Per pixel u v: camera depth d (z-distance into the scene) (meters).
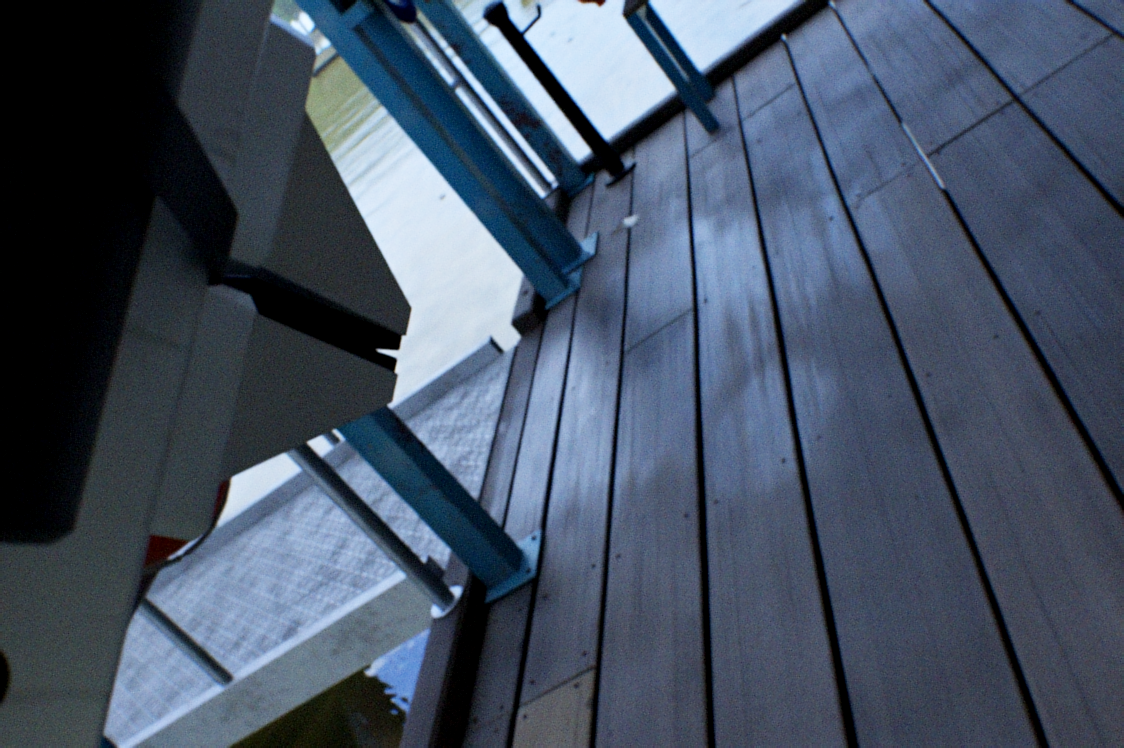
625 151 4.016
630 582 1.916
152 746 2.675
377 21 3.149
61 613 0.091
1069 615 1.277
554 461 2.495
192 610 3.321
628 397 2.469
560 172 4.014
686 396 2.293
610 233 3.417
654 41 3.411
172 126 0.077
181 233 0.098
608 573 1.988
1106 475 1.411
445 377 3.288
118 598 0.095
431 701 1.933
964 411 1.672
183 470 0.116
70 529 0.078
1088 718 1.166
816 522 1.707
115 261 0.075
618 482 2.209
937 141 2.416
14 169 0.065
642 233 3.228
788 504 1.788
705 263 2.754
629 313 2.832
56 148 0.067
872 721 1.347
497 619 2.116
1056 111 2.173
